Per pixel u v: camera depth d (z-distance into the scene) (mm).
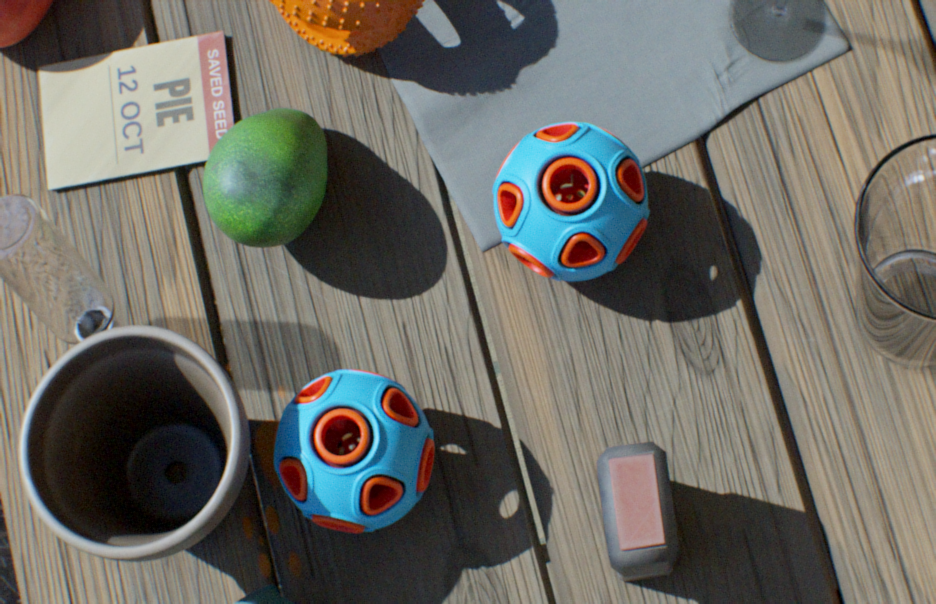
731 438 989
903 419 982
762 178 1025
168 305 1040
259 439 1014
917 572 960
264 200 969
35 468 926
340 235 1040
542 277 1022
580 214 953
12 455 1026
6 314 1048
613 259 972
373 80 1063
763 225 1018
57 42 1090
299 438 936
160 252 1048
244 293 1037
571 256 970
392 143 1052
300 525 1000
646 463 905
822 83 1036
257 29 1079
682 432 992
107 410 979
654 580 973
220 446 1004
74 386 949
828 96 1033
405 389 1014
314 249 1040
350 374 957
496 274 1025
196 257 1047
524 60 1053
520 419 1003
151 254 1049
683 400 997
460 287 1026
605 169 956
